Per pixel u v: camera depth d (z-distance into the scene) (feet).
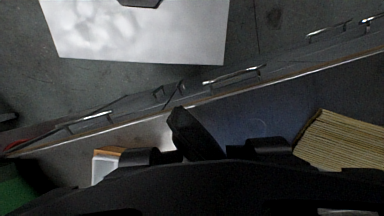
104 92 4.049
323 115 0.983
